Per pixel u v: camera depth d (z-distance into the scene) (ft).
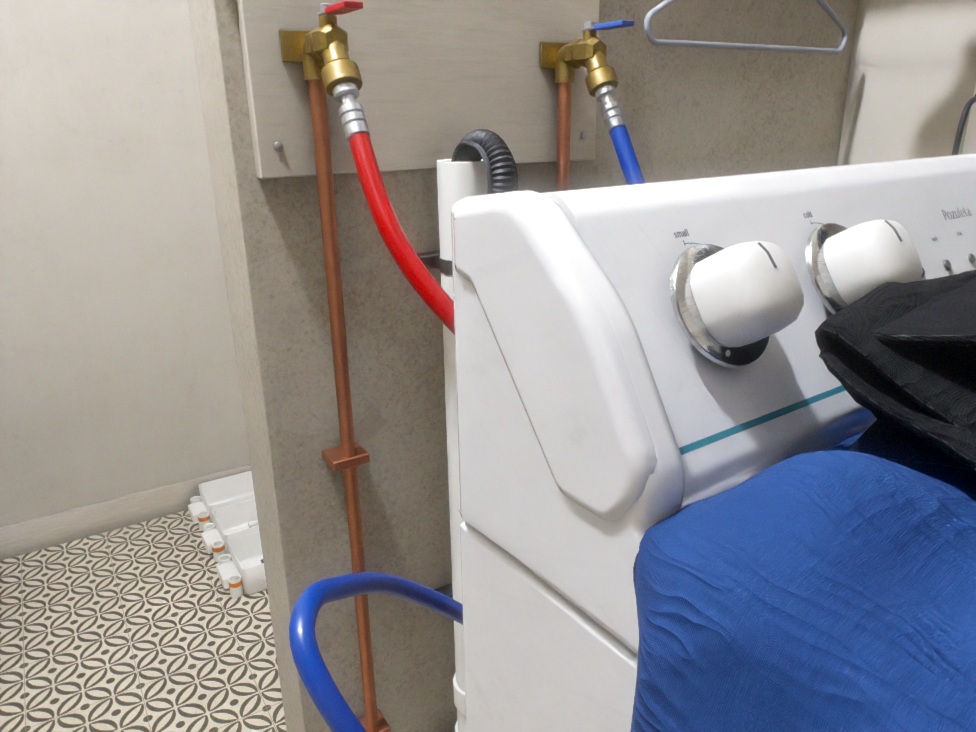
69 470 6.288
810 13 3.540
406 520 3.047
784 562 0.742
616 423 0.901
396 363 2.819
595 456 0.943
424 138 2.569
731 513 0.831
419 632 3.251
